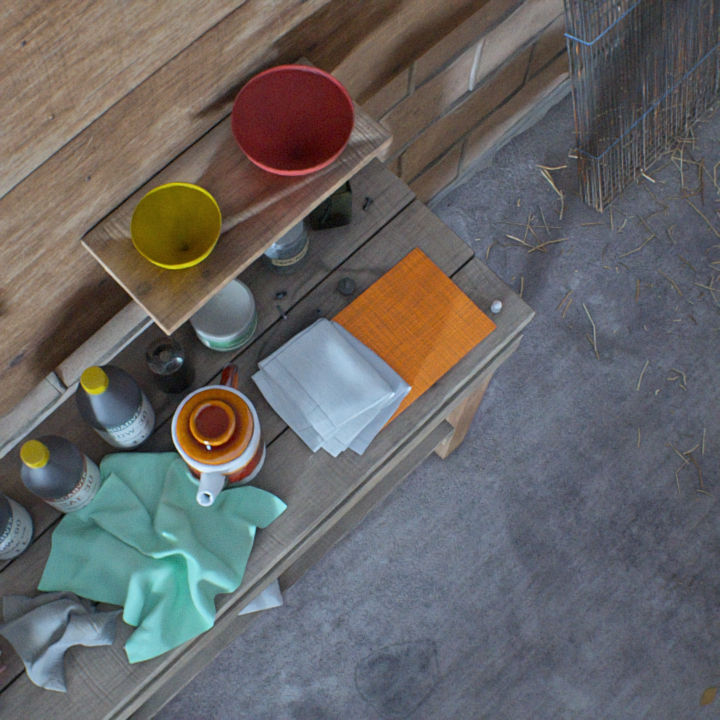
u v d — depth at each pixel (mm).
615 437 2465
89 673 1495
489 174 2658
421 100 2041
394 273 1674
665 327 2544
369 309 1656
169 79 1218
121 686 1491
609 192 2629
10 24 938
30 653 1500
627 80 2345
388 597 2356
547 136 2691
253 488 1543
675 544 2392
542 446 2458
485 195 2641
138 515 1543
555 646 2325
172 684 2008
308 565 2078
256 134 1343
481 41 2027
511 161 2669
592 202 2624
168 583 1504
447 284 1669
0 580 1532
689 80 2586
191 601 1526
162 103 1246
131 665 1500
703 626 2338
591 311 2554
